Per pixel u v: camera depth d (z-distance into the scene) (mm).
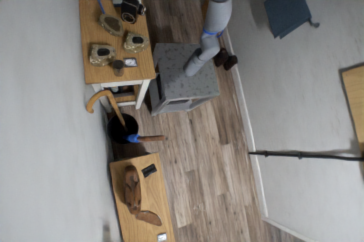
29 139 216
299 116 1290
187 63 992
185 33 1839
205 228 1607
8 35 187
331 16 946
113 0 782
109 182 989
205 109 1787
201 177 1666
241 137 1895
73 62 536
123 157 1450
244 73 1802
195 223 1581
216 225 1649
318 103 1134
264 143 1687
